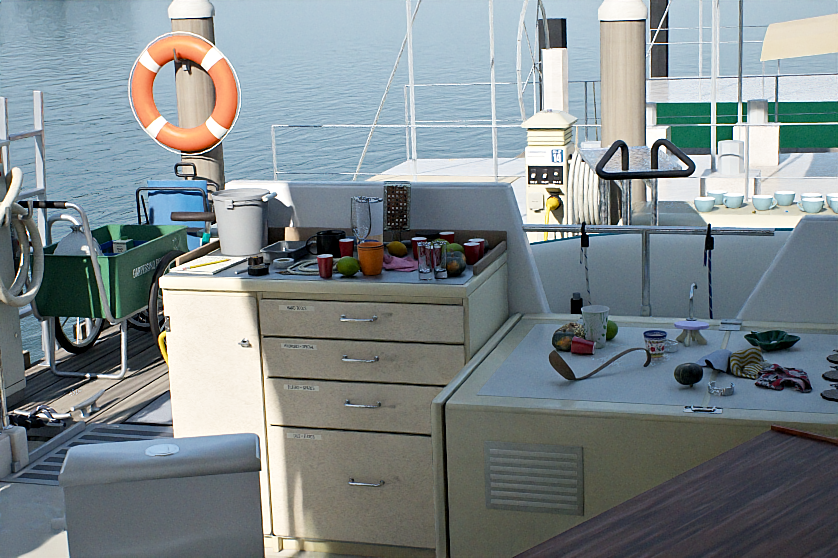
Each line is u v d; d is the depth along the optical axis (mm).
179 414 4283
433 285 3955
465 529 3601
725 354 3695
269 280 4099
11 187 5625
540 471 3502
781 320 4201
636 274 4778
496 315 4271
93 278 6085
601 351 3937
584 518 3500
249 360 4173
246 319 4146
